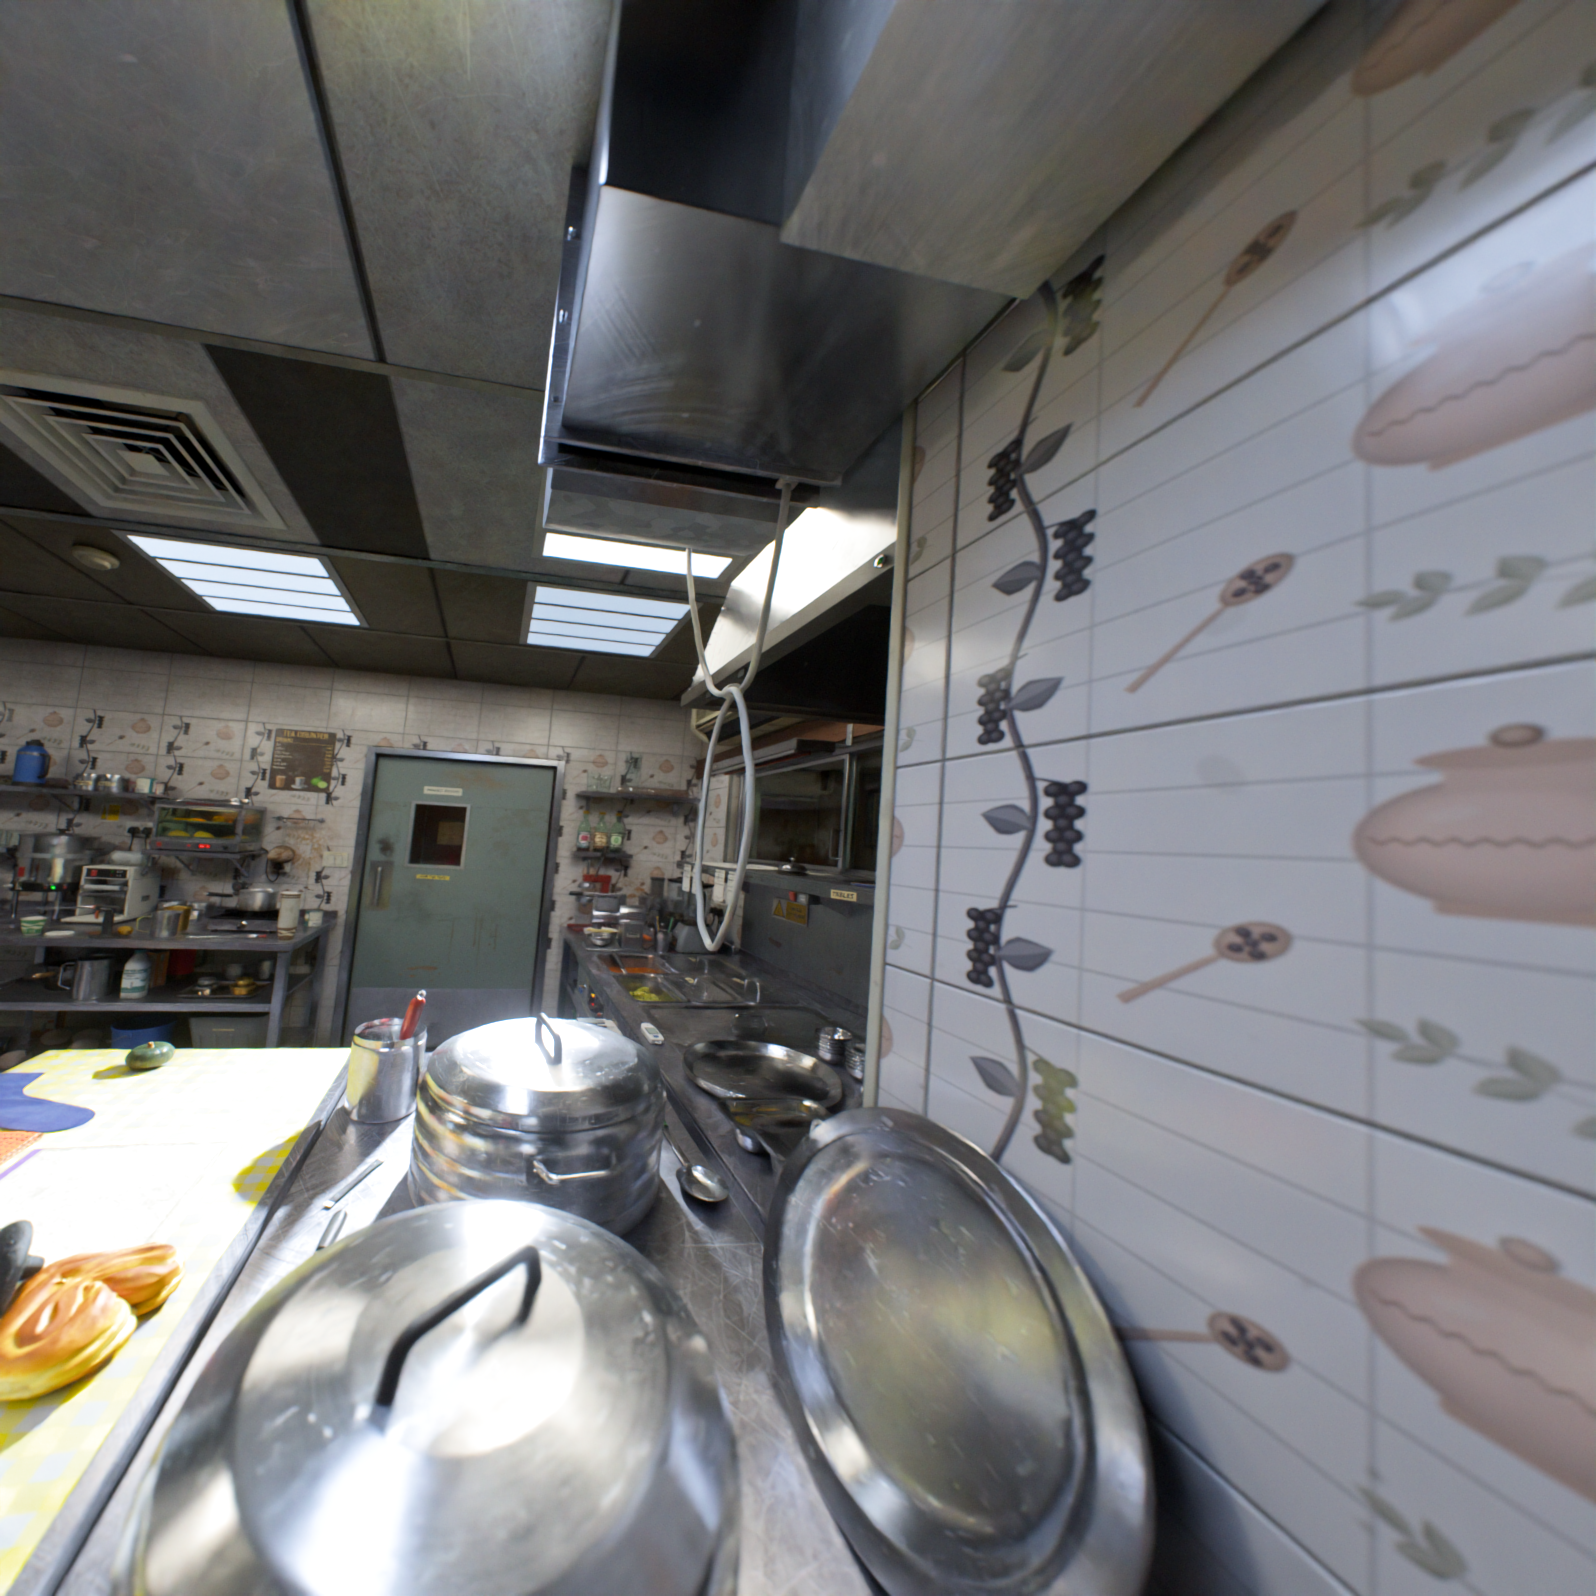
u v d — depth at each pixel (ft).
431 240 2.518
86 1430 1.389
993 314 1.606
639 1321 1.234
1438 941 0.791
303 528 5.051
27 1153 2.483
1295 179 1.035
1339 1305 0.843
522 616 6.814
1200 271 1.172
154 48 1.935
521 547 5.176
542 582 5.849
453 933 9.761
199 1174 2.388
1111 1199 1.150
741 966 7.066
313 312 2.906
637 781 10.253
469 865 9.869
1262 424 1.044
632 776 10.244
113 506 4.824
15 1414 1.418
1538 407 0.758
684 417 2.058
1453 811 0.790
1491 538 0.784
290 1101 3.077
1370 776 0.869
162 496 4.650
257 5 1.822
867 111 1.148
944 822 1.683
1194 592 1.122
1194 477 1.143
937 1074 1.609
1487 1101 0.740
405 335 3.011
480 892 9.873
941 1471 1.219
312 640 8.157
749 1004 5.384
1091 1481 0.978
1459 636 0.801
